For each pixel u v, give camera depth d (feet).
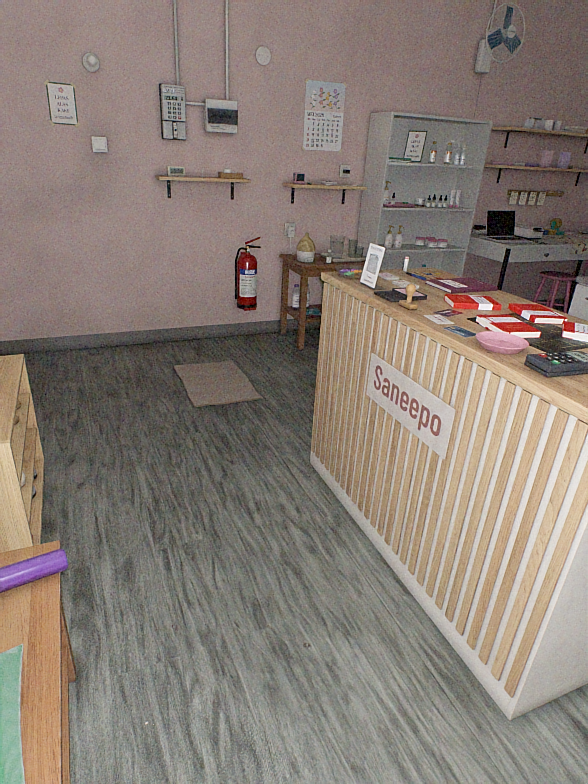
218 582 5.557
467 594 4.616
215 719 4.227
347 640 4.980
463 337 4.408
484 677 4.581
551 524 3.636
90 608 5.161
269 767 3.920
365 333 5.712
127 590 5.393
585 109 14.126
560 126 14.042
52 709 2.828
